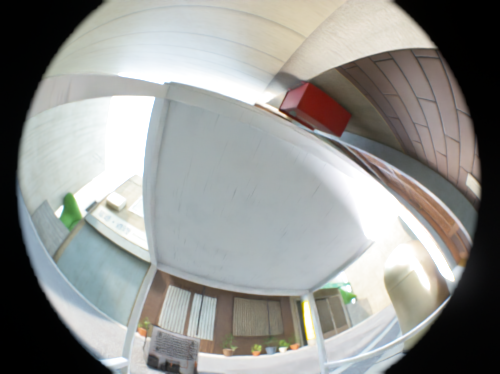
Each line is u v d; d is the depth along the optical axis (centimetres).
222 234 50.1
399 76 11.5
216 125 33.3
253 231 49.4
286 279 69.3
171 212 45.6
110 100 425.5
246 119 29.7
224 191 41.8
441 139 10.1
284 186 41.3
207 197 42.7
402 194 130.2
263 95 132.2
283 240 52.1
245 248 54.0
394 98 19.2
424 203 72.3
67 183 290.3
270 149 36.3
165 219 47.3
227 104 28.1
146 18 14.1
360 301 463.8
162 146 35.1
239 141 35.3
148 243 50.0
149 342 42.3
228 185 40.9
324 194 42.8
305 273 67.2
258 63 46.5
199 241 52.3
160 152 35.9
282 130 30.8
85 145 373.7
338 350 73.4
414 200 104.5
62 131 186.0
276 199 43.3
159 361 30.2
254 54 38.7
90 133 383.0
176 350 47.6
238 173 39.3
